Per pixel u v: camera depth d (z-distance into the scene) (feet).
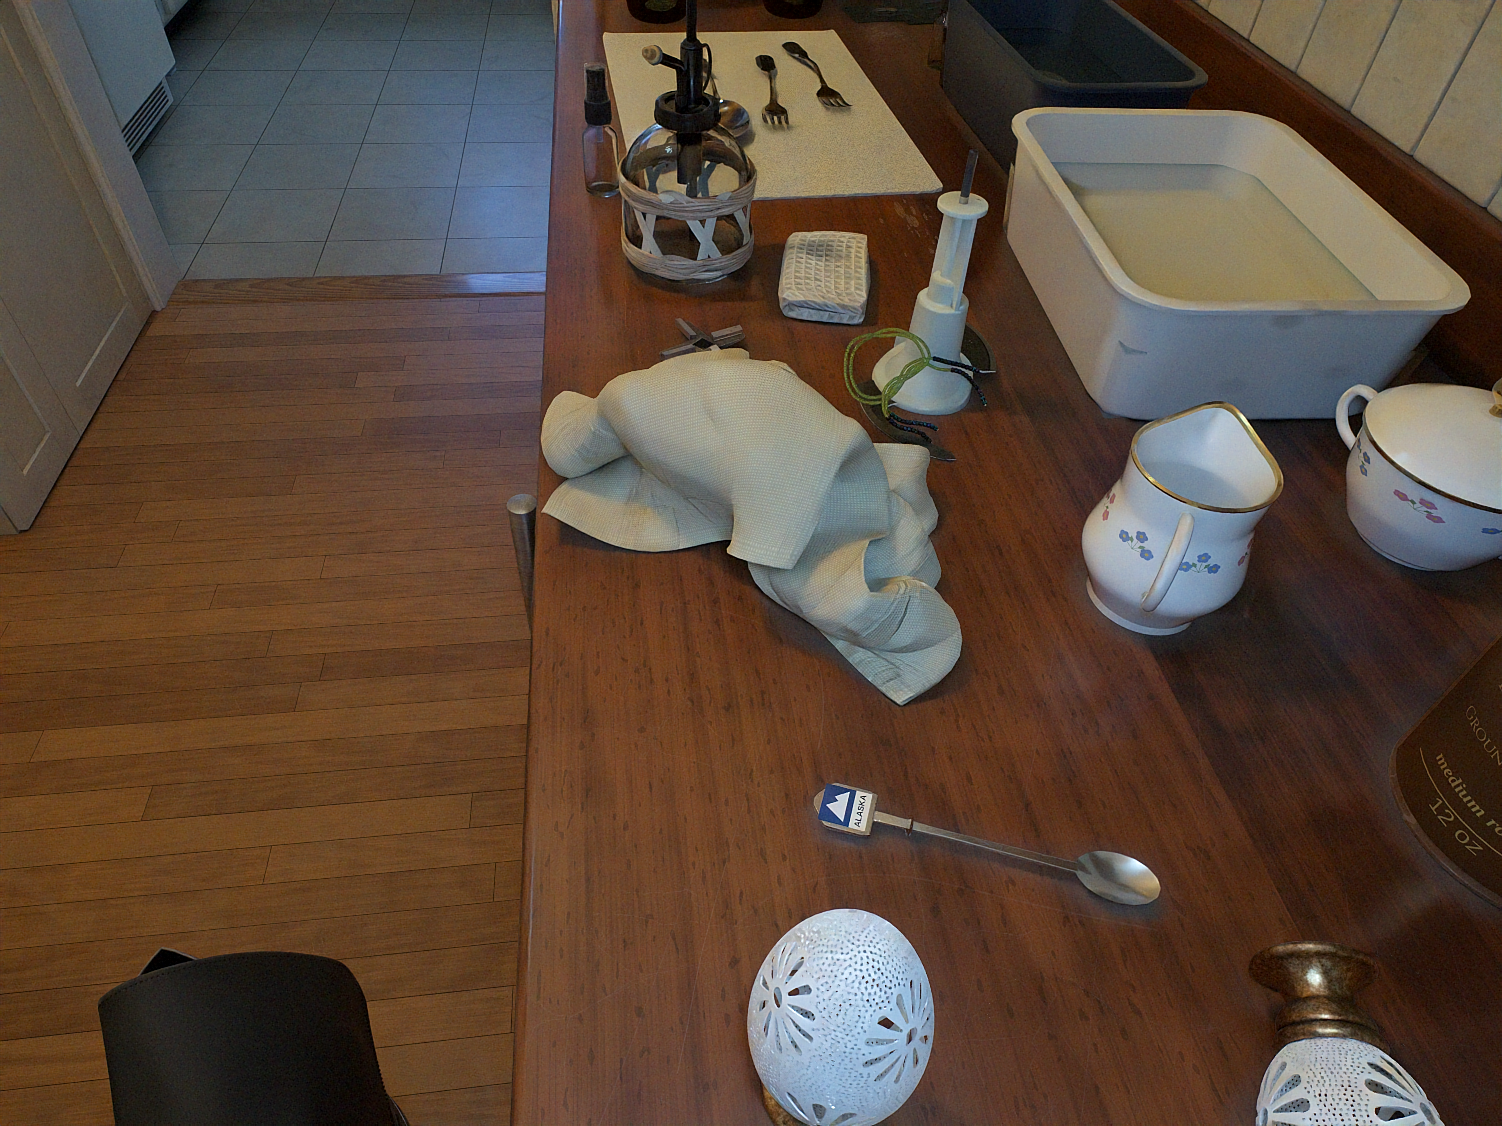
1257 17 2.750
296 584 5.534
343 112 10.171
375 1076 2.839
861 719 1.432
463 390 6.884
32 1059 3.760
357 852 4.414
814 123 2.950
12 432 5.654
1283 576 1.680
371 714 4.939
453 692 5.056
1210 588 1.454
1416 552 1.642
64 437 6.127
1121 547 1.480
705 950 1.182
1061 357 2.130
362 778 4.680
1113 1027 1.140
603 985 1.148
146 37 9.118
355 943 4.126
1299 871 1.290
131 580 5.501
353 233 8.389
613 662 1.486
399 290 7.752
